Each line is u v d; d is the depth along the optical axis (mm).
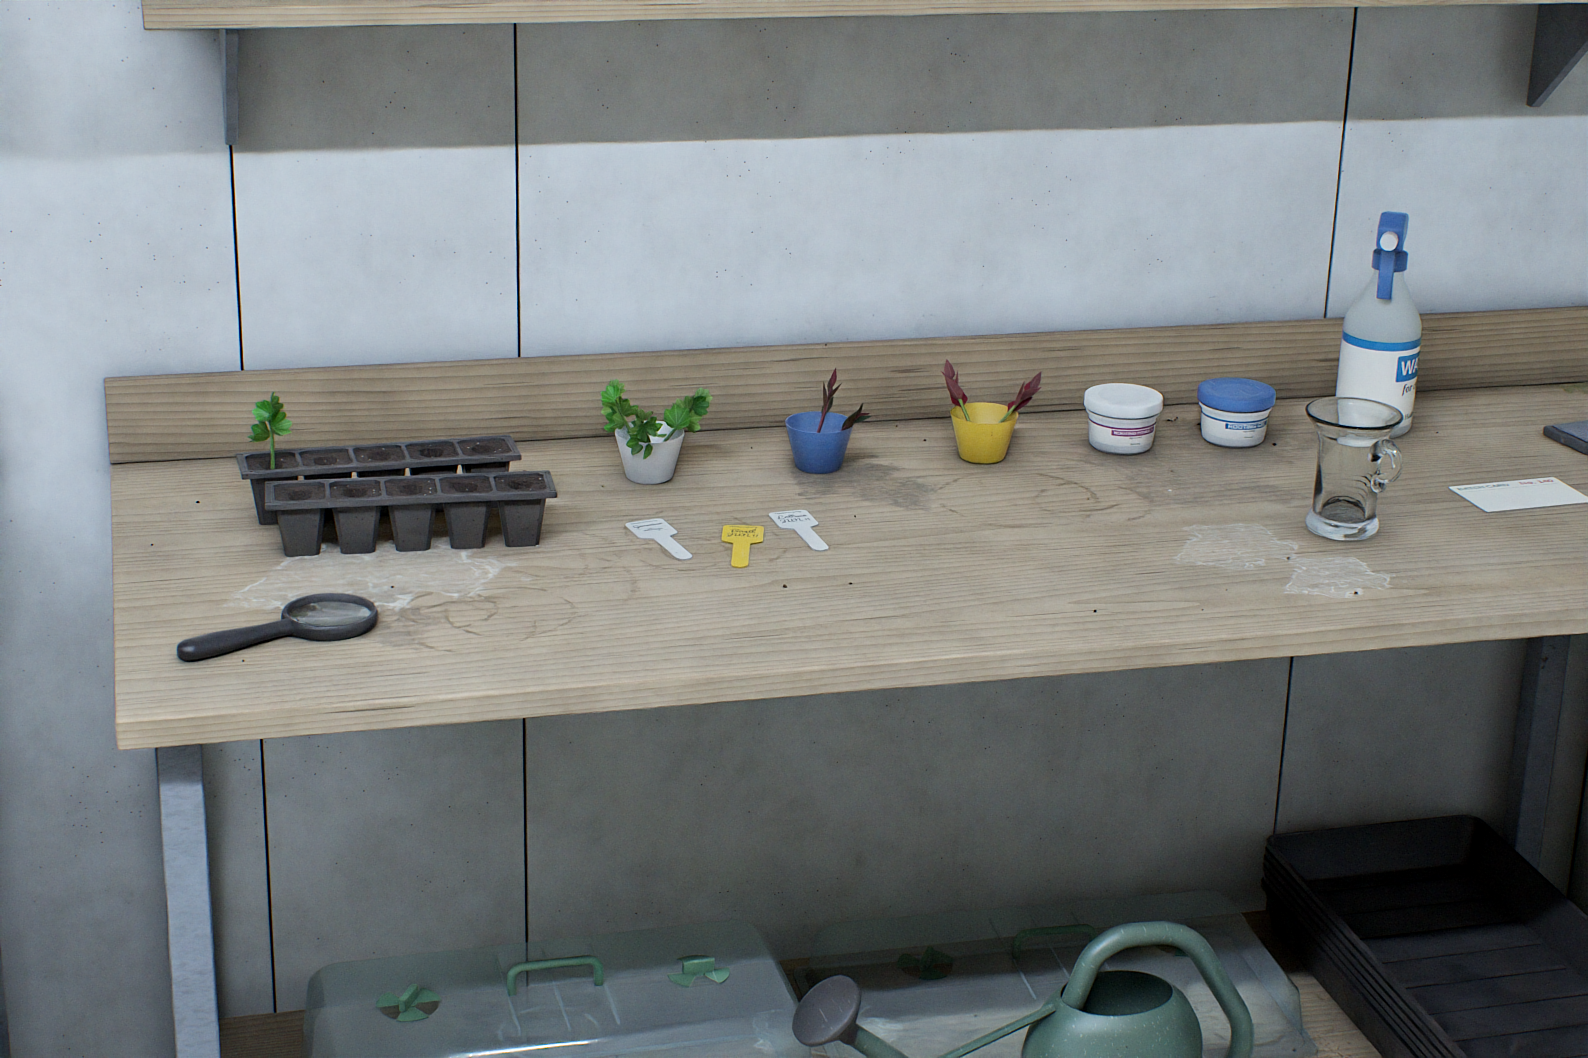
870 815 3162
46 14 2617
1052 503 2725
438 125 2748
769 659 2339
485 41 2730
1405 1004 2893
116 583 2463
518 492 2542
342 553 2545
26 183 2669
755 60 2805
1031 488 2765
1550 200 3091
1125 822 3252
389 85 2722
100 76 2650
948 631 2407
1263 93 2958
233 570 2500
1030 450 2877
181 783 2265
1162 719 3213
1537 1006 2990
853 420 2759
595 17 2534
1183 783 3252
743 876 3149
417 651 2335
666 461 2736
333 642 2349
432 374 2809
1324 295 3064
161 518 2621
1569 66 2940
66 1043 3013
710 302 2887
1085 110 2914
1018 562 2569
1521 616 2486
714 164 2834
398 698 2244
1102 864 3265
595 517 2654
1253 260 3027
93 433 2775
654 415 2886
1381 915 3176
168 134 2686
